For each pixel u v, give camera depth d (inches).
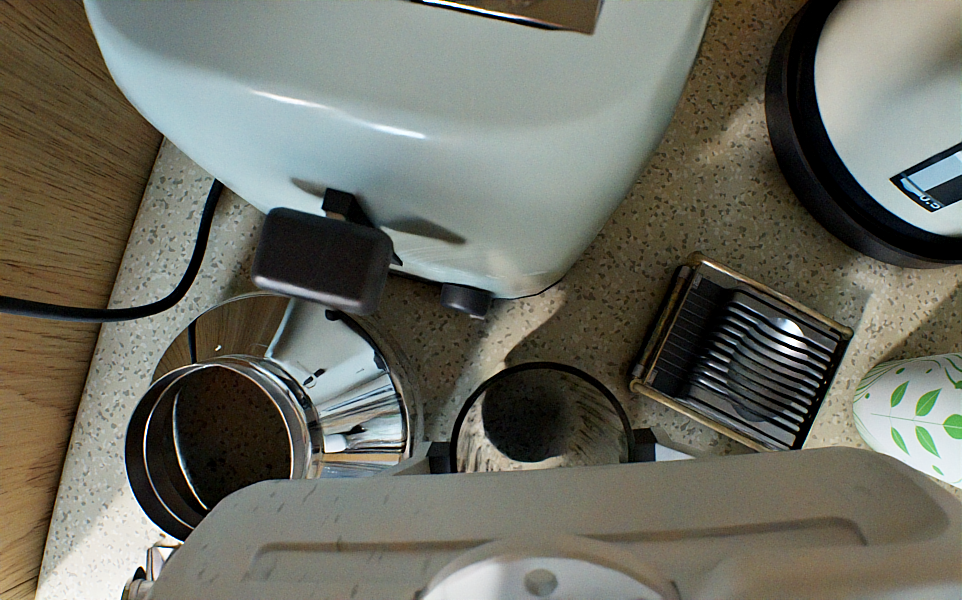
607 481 5.82
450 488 6.05
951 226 9.58
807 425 10.42
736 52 11.84
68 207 10.05
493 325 11.50
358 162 4.68
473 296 9.58
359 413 9.30
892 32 8.31
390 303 11.60
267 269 5.16
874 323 11.26
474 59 4.16
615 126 4.20
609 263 11.54
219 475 11.41
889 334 11.23
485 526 5.23
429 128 4.18
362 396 9.43
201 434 11.49
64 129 9.39
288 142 4.65
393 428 9.73
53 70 8.73
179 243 11.85
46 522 11.49
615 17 4.16
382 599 4.27
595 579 3.84
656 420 11.24
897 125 8.74
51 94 8.86
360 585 4.49
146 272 11.82
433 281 10.27
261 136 4.67
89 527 11.39
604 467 6.18
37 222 9.39
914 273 11.32
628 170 4.81
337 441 8.92
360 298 5.12
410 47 4.19
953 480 8.44
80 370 11.61
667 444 7.33
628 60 4.13
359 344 9.87
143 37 4.28
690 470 5.83
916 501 4.38
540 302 11.51
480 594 3.95
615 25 4.16
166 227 11.89
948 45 7.34
